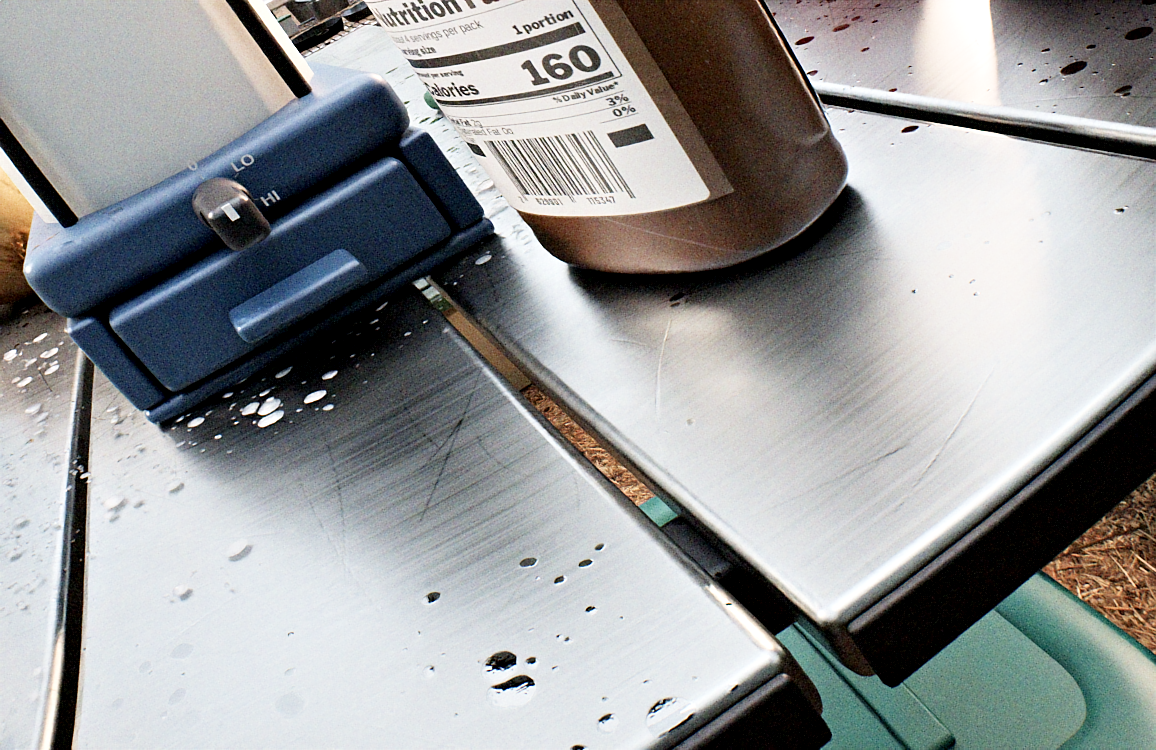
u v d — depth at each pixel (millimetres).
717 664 93
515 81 182
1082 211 136
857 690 458
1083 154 149
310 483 176
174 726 120
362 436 186
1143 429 98
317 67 290
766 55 173
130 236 230
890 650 91
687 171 171
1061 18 199
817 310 154
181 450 213
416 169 250
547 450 154
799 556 104
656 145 171
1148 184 132
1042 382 109
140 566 168
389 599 131
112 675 136
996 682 434
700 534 128
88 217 240
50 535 194
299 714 113
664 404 151
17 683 144
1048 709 416
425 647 117
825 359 140
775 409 135
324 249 238
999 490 97
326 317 242
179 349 228
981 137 175
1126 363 103
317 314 238
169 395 234
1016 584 95
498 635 114
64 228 241
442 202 251
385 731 104
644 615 106
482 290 227
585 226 194
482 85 189
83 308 227
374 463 174
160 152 240
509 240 247
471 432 170
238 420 217
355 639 125
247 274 233
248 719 115
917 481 105
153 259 231
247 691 121
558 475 146
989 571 94
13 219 378
